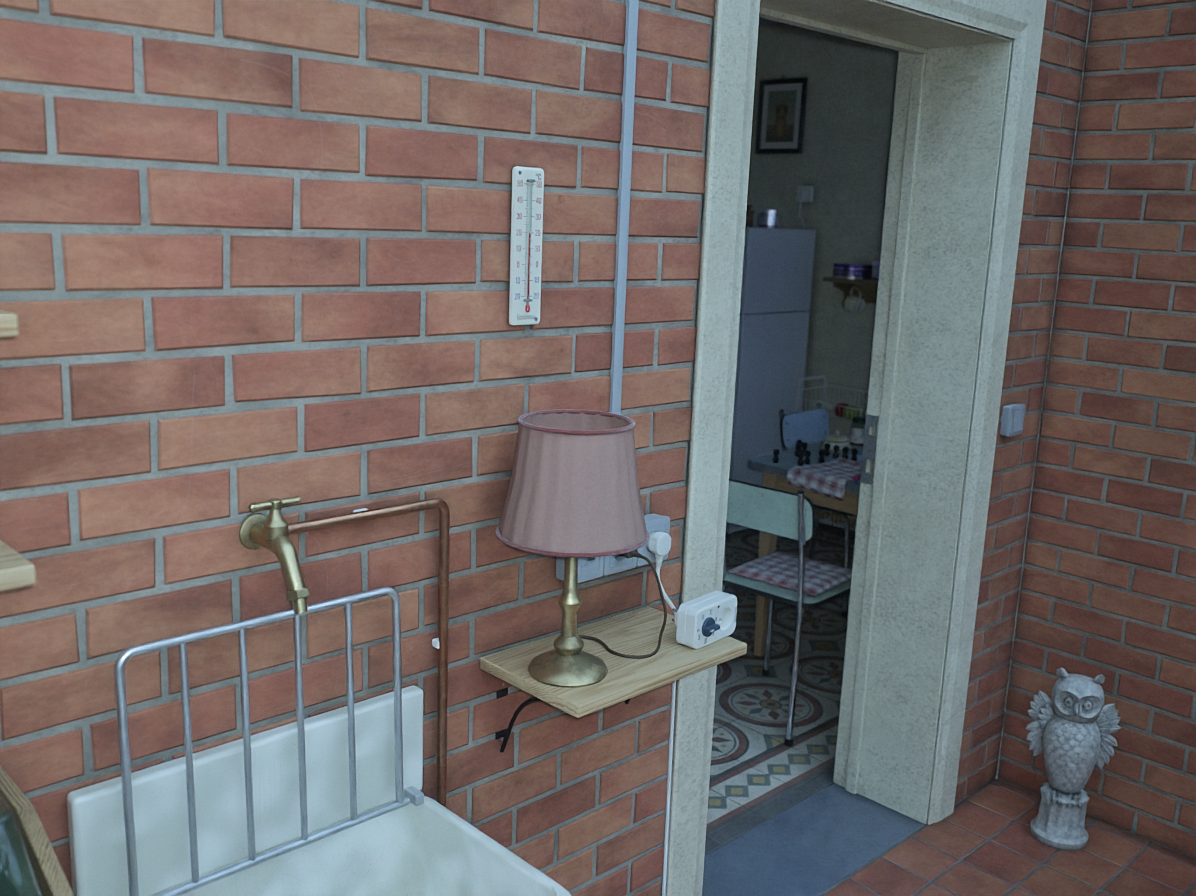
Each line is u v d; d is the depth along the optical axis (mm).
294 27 1406
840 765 3263
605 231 1841
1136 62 2832
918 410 2946
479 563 1776
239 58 1364
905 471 2995
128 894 1429
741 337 5516
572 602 1731
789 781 3284
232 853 1526
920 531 2983
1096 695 2897
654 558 2018
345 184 1494
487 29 1610
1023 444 3078
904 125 2880
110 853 1403
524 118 1683
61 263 1266
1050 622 3170
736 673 4051
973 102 2740
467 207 1639
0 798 1243
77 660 1355
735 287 2087
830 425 5906
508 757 1898
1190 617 2891
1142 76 2825
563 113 1734
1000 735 3315
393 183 1548
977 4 2491
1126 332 2928
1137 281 2894
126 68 1276
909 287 2923
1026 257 2893
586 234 1815
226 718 1510
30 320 1251
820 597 3525
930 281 2878
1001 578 3127
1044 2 2697
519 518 1646
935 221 2849
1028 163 2810
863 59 5517
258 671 1536
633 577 2040
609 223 1844
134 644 1402
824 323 5860
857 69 5547
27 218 1231
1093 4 2891
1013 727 3286
